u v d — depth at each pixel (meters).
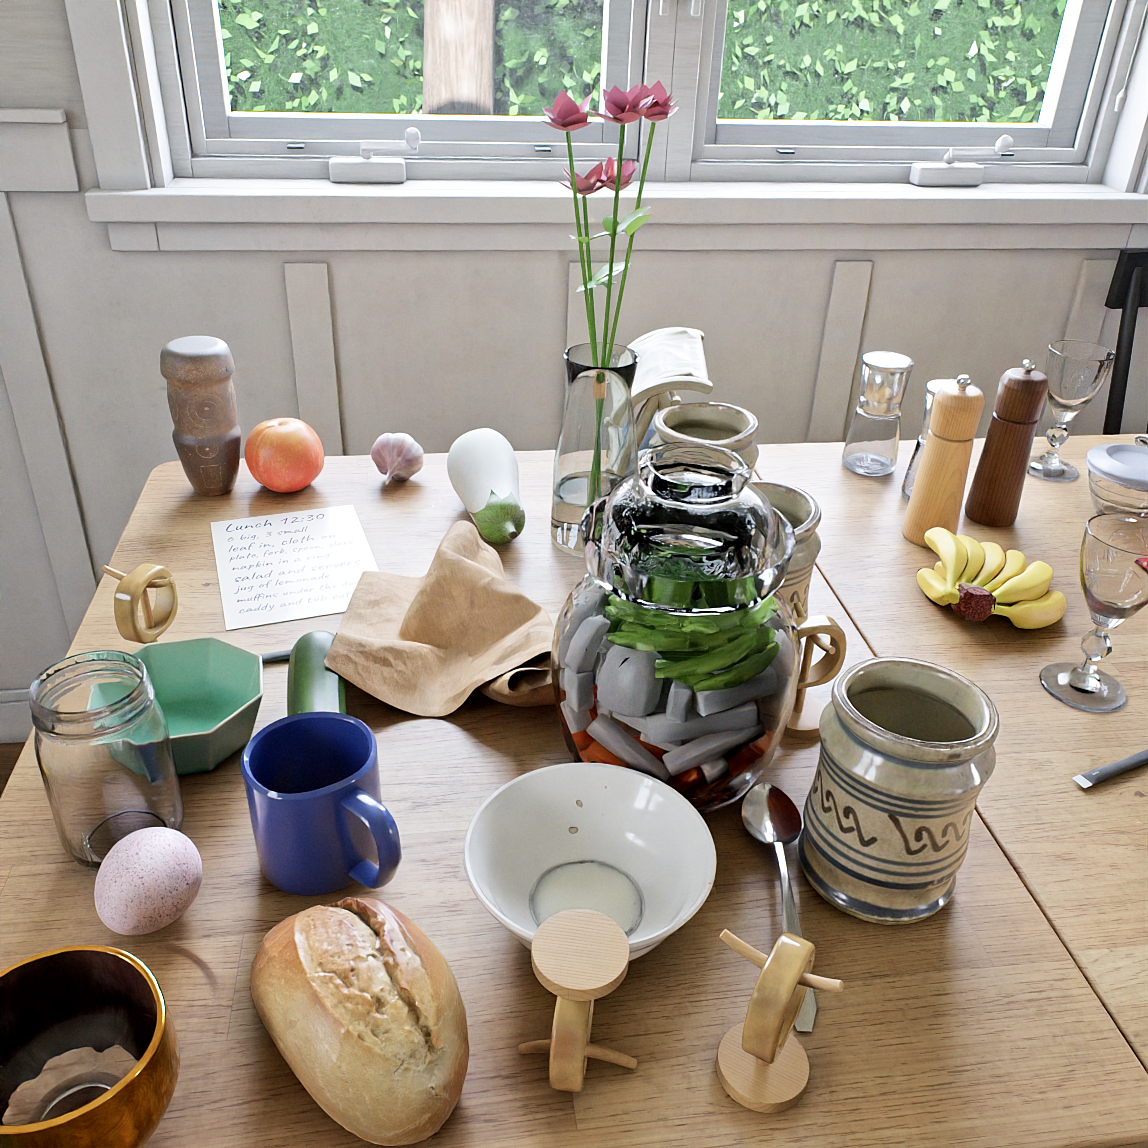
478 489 1.094
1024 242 1.708
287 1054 0.540
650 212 1.574
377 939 0.574
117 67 1.410
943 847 0.654
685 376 1.073
